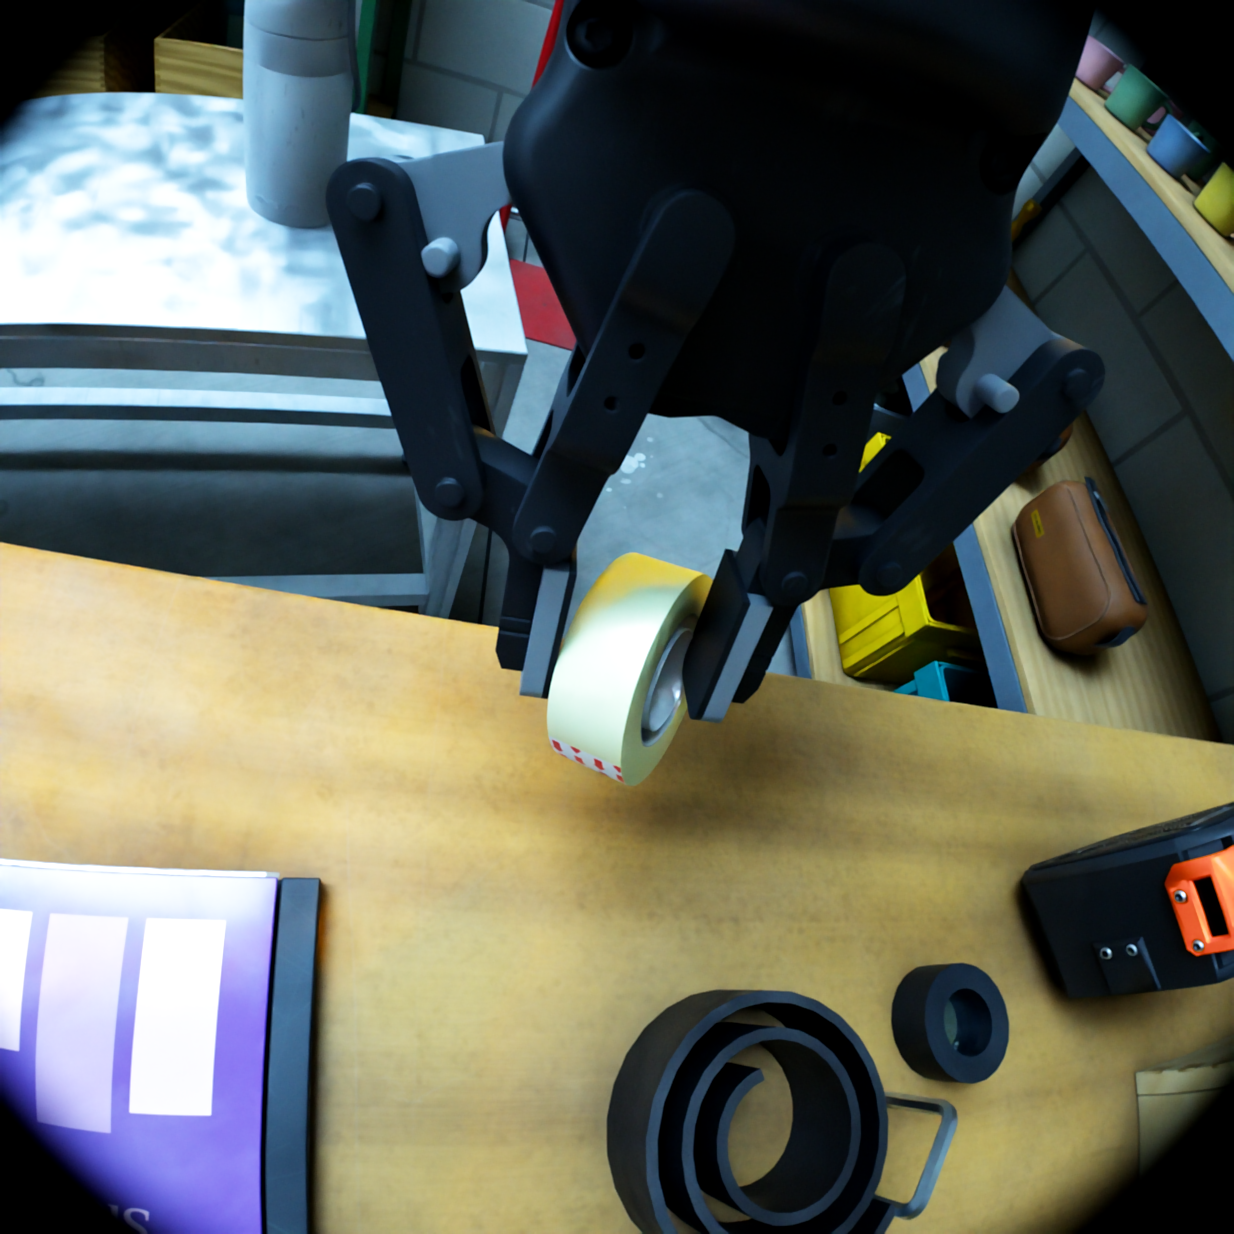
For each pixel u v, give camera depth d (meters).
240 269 0.549
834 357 0.104
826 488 0.118
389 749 0.224
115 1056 0.152
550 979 0.207
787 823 0.261
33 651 0.197
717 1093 0.185
